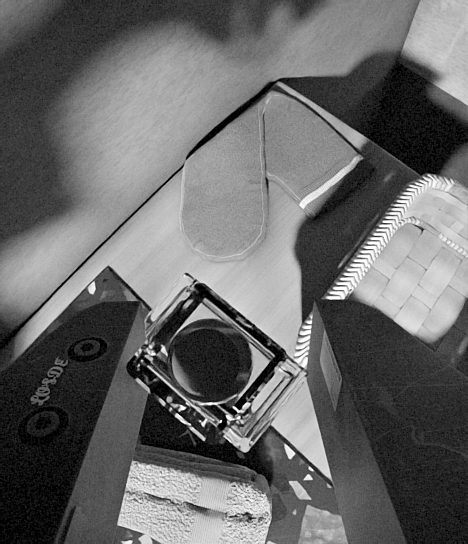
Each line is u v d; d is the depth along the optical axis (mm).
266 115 415
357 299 350
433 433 58
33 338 374
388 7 536
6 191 266
